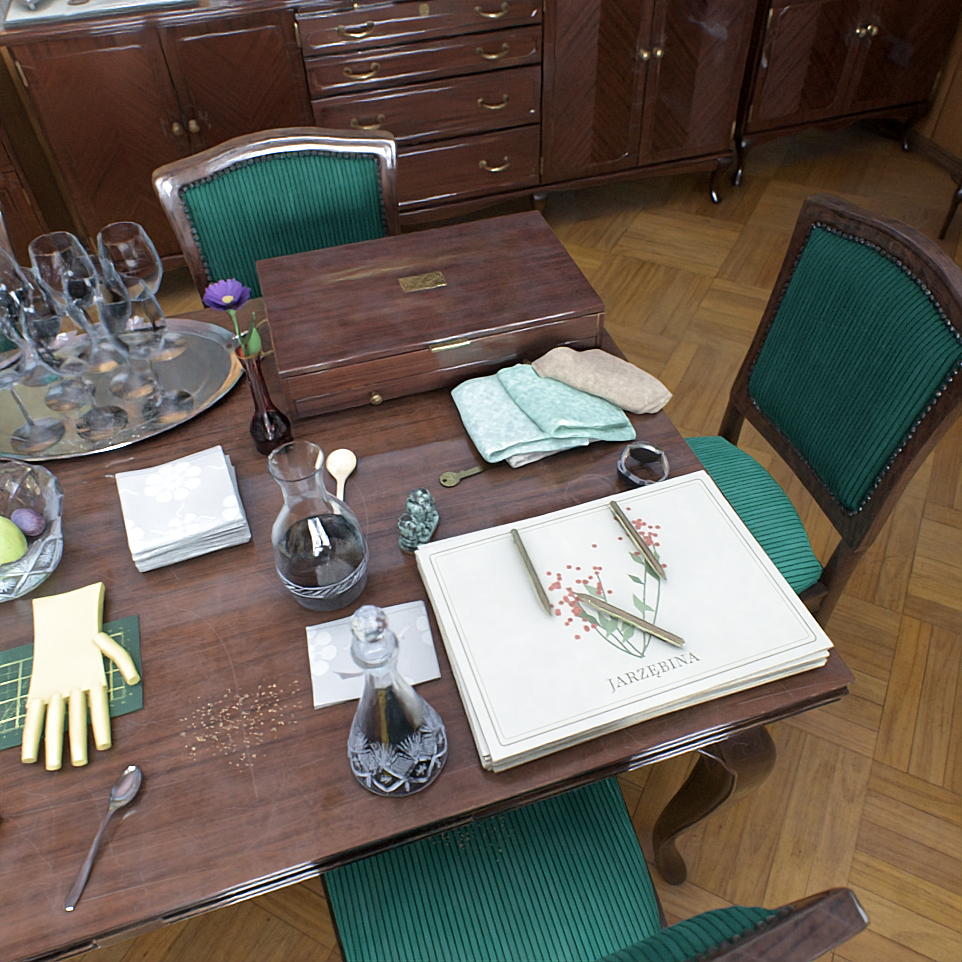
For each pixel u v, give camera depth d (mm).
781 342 1418
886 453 1244
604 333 1378
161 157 2447
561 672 902
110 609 1023
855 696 1749
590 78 2684
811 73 3034
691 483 1089
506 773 863
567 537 1033
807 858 1528
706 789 1183
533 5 2473
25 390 1317
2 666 968
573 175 2910
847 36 2975
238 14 2243
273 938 1464
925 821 1567
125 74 2269
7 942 767
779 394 1446
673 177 3346
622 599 966
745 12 2691
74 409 1281
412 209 2824
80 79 2244
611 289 2814
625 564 1001
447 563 1011
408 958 994
